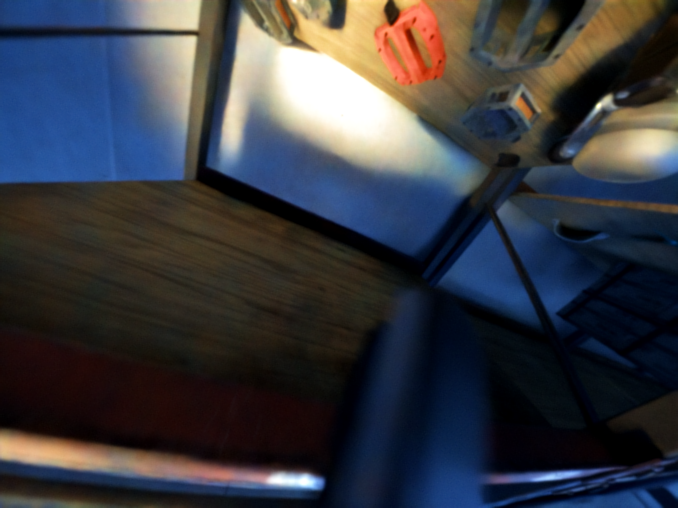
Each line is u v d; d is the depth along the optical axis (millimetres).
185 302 140
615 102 113
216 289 166
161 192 277
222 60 353
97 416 53
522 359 505
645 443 144
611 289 454
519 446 116
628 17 115
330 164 462
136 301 122
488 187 443
